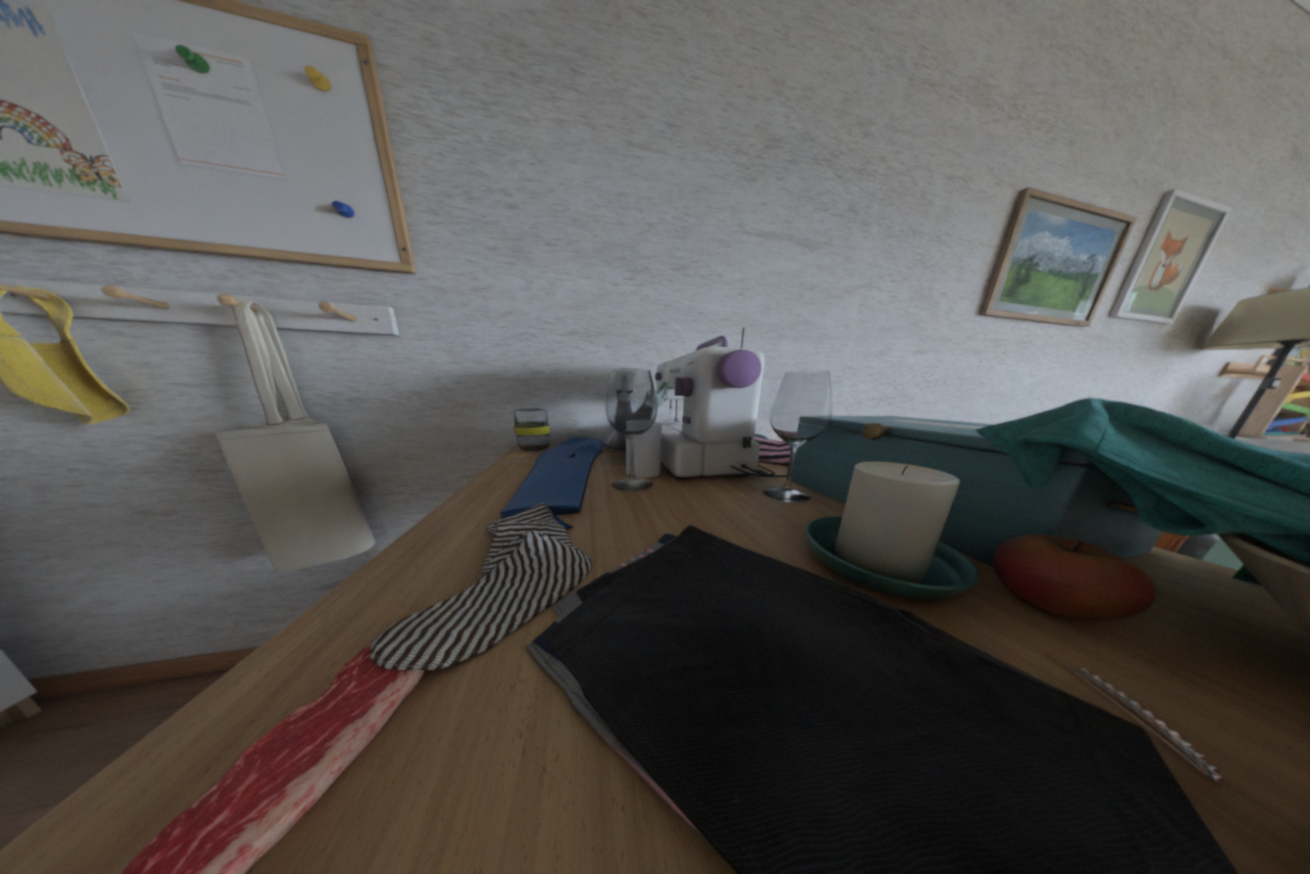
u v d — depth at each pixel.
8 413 0.575
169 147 0.517
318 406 0.687
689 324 0.830
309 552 0.675
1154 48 0.911
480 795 0.113
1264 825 0.110
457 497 0.419
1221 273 1.307
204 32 0.490
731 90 0.692
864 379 1.027
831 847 0.095
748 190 0.764
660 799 0.113
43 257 0.528
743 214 0.778
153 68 0.488
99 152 0.500
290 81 0.527
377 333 0.660
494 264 0.685
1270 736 0.139
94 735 0.644
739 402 0.497
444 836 0.103
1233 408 1.689
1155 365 1.395
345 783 0.116
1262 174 1.183
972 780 0.112
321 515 0.672
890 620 0.187
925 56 0.767
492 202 0.651
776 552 0.292
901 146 0.821
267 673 0.159
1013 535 0.259
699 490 0.472
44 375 0.519
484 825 0.106
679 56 0.651
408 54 0.558
